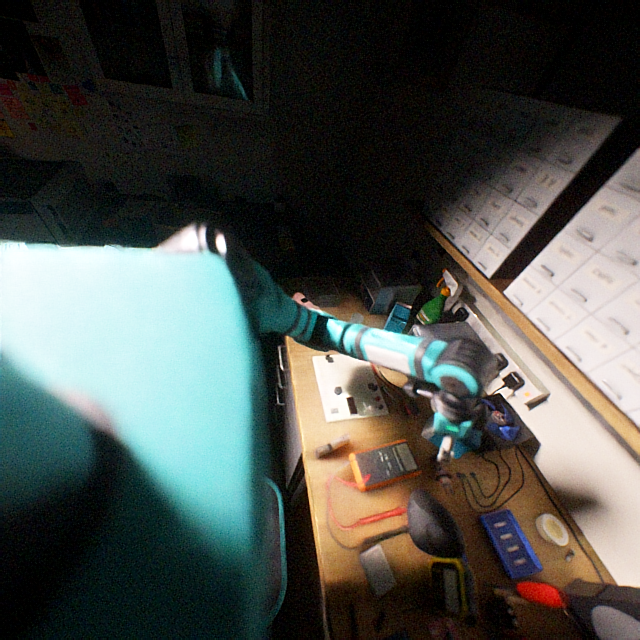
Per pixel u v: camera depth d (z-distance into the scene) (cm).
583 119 39.1
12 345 10.7
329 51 121.8
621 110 47.2
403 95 110.8
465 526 53.1
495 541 51.0
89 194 127.2
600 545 53.0
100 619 6.3
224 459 9.0
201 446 9.2
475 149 57.6
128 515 7.7
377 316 93.1
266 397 156.5
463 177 61.1
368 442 61.9
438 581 43.8
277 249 133.3
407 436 64.3
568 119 40.8
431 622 43.0
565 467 58.4
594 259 38.6
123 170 142.2
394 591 45.0
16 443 5.3
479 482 59.4
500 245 52.9
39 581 6.6
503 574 48.8
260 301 31.0
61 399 7.4
